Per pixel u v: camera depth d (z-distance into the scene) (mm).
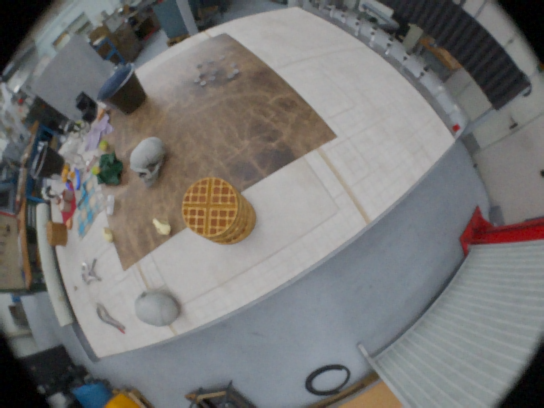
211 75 840
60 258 646
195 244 670
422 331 1005
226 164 727
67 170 726
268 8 2294
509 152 853
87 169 736
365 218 677
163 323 490
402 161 723
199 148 745
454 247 1375
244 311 1343
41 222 596
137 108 818
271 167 720
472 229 1370
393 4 609
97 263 650
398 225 1449
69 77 544
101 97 627
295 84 810
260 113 773
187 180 718
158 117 794
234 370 1216
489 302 572
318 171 716
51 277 529
